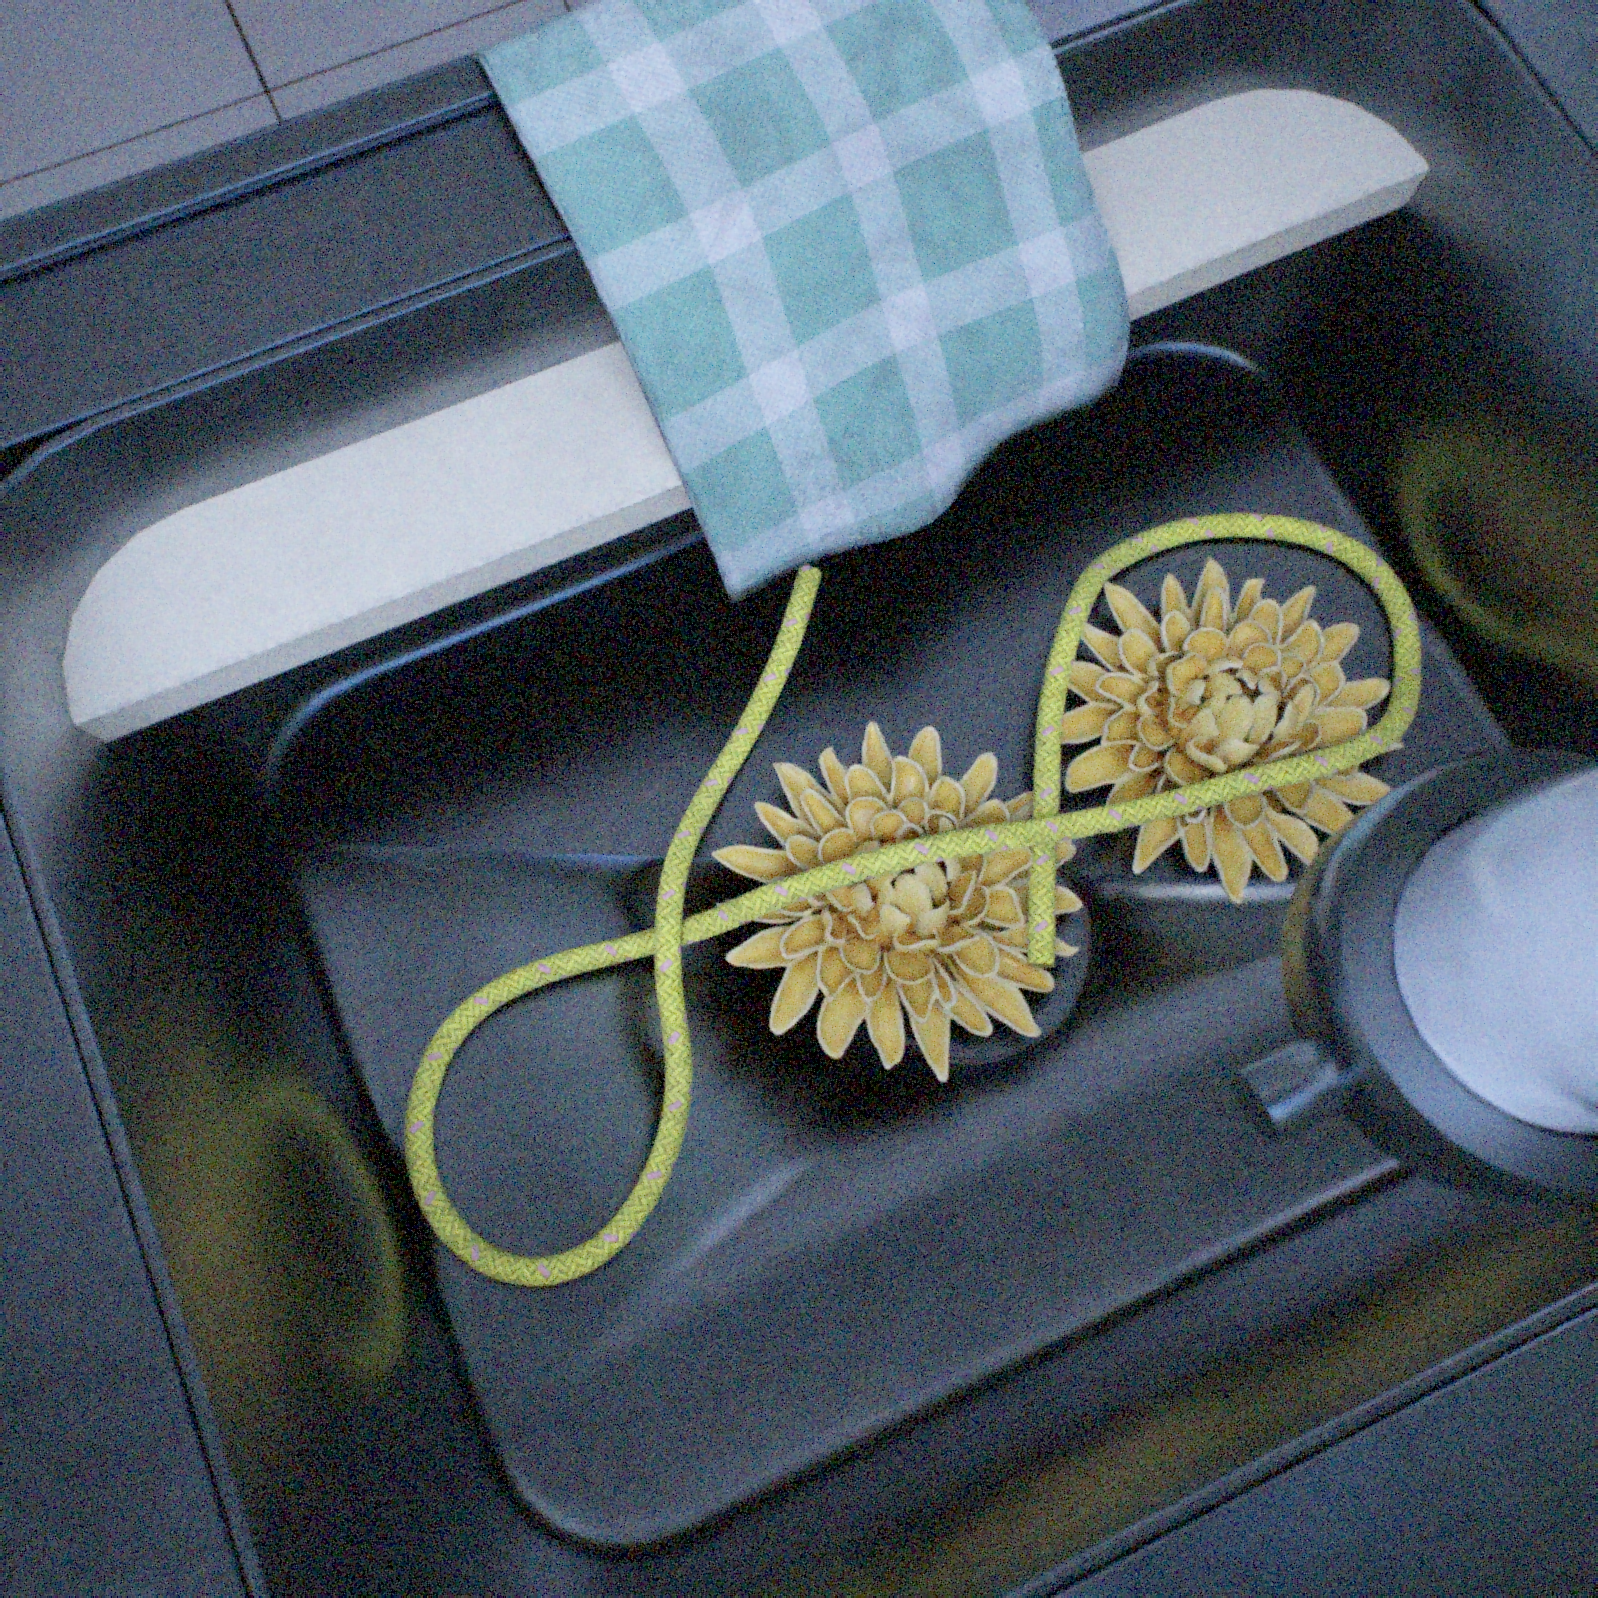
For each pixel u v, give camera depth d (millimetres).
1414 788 123
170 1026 337
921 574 497
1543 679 452
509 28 1457
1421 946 114
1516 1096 111
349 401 372
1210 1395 323
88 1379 280
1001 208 380
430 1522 351
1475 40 382
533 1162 437
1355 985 118
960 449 407
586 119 362
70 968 305
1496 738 477
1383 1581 270
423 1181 427
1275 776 436
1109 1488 297
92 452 349
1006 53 371
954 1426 390
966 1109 442
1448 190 410
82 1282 286
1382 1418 279
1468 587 467
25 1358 282
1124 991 453
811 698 483
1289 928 129
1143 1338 389
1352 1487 275
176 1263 291
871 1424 415
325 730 479
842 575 497
